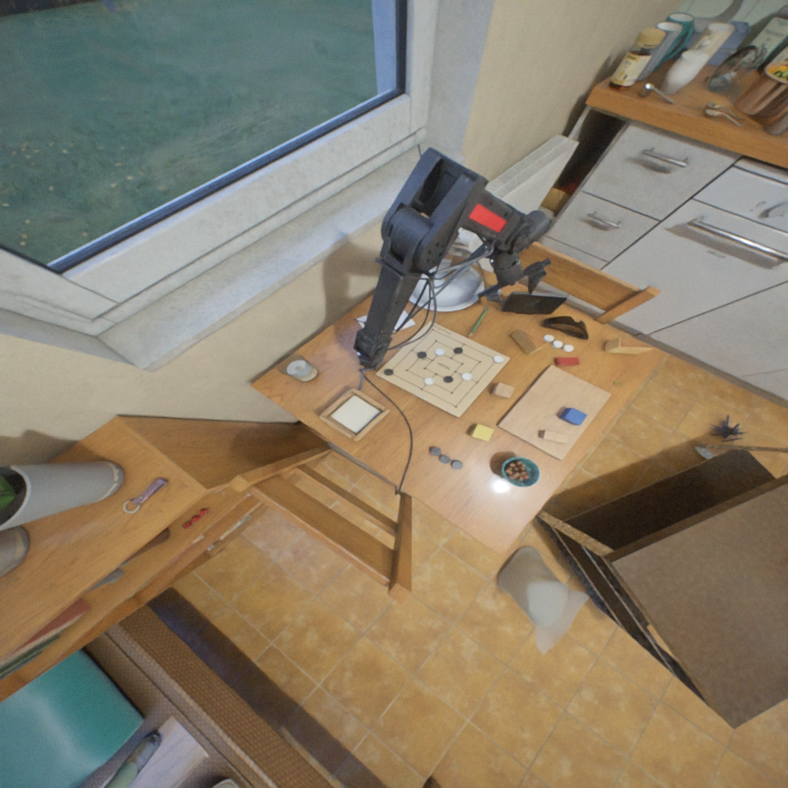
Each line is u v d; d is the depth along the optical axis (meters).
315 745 0.903
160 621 0.829
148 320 0.430
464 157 0.573
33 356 0.306
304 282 0.539
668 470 1.213
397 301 0.357
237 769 0.661
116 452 0.419
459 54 0.441
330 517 0.453
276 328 0.588
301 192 0.461
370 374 0.592
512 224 0.346
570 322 0.584
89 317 0.377
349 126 0.438
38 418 0.365
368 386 0.583
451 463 0.526
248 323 0.514
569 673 0.969
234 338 0.518
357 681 0.960
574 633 1.008
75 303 0.353
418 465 0.526
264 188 0.412
